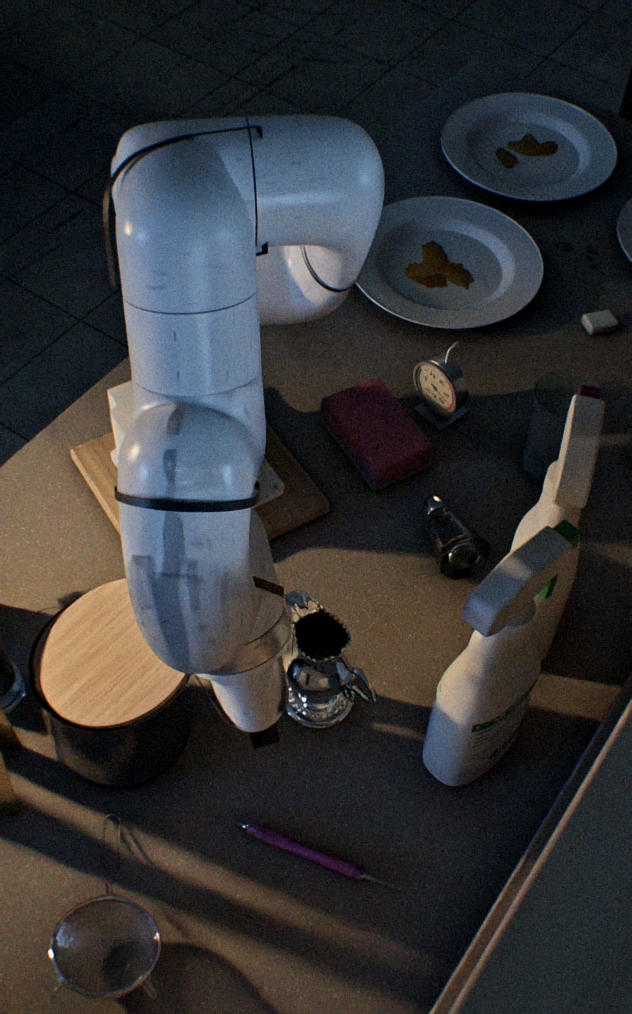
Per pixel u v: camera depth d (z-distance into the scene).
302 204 0.696
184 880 0.879
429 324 1.248
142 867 0.884
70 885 0.872
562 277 1.336
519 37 3.394
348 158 0.696
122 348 2.516
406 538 1.091
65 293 2.616
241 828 0.907
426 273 1.319
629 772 0.563
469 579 1.065
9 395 2.414
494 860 0.901
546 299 1.311
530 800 0.933
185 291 0.622
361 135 0.707
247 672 0.758
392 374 1.225
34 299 2.599
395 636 1.023
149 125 0.694
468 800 0.931
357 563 1.070
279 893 0.876
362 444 1.116
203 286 0.623
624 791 0.557
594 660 1.018
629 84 1.702
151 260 0.616
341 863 0.884
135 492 0.644
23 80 3.132
